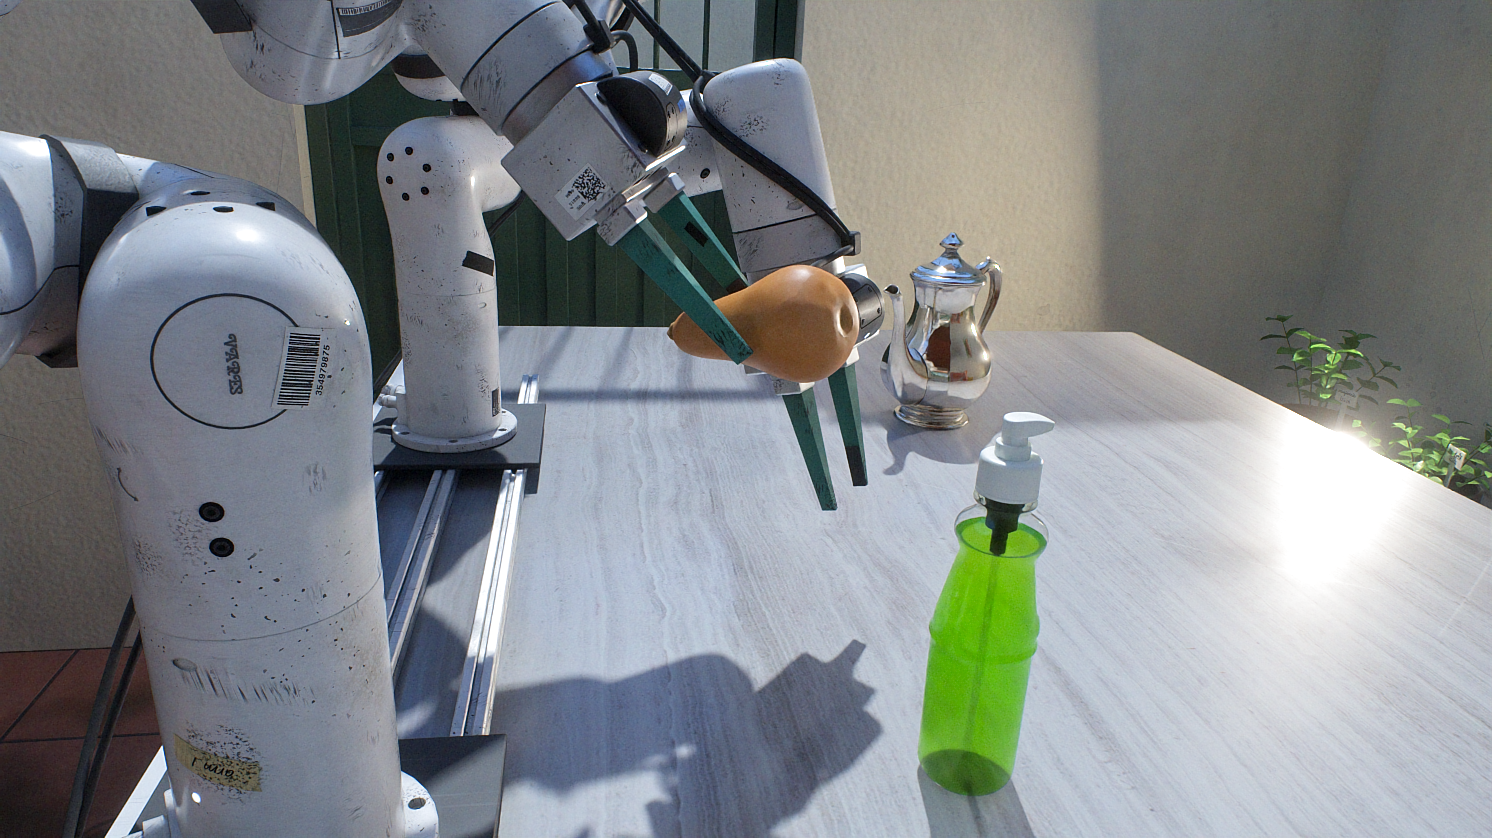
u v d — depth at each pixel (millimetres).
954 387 1132
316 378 350
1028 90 1921
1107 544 900
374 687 424
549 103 506
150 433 334
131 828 522
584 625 726
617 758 589
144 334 319
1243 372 2227
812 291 530
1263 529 948
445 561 808
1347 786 598
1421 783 604
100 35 1643
